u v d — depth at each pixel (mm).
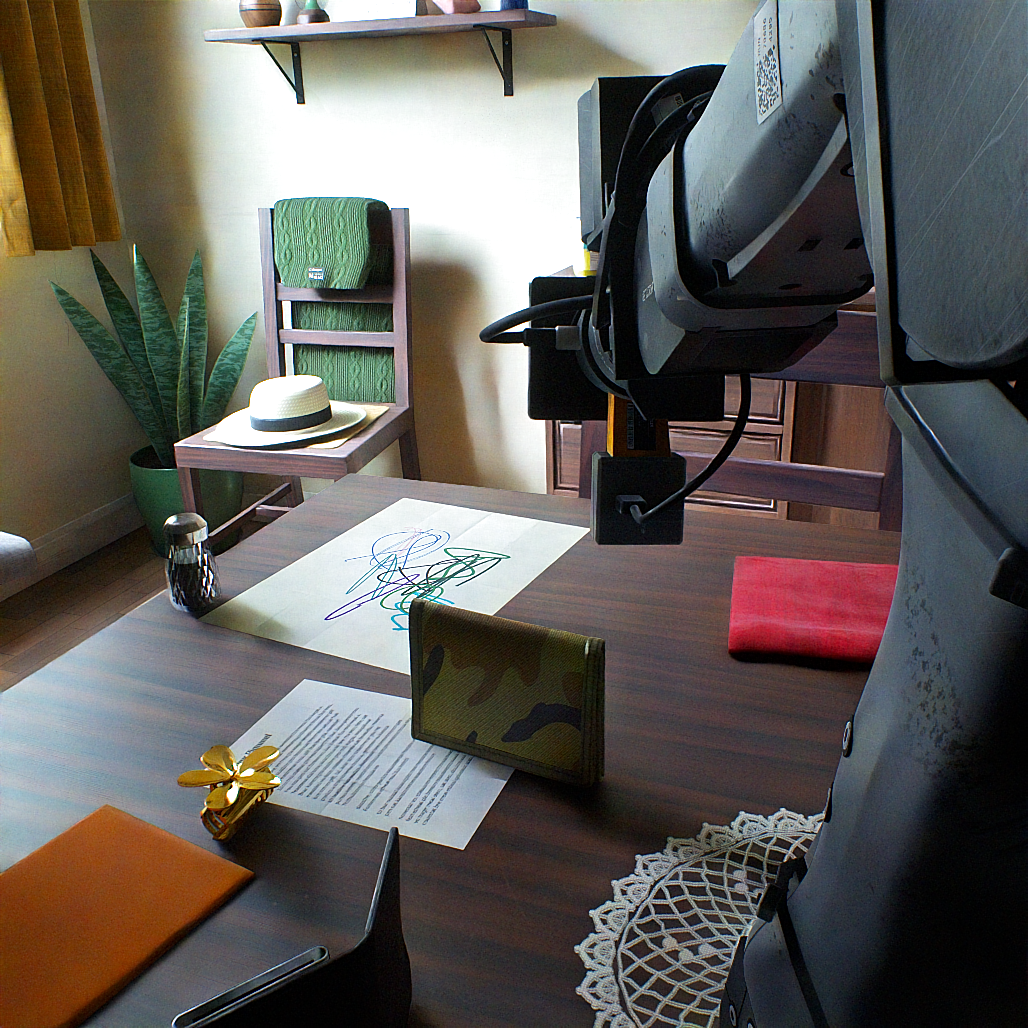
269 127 2612
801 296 291
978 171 110
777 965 241
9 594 2628
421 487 1077
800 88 201
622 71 2252
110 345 2586
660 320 349
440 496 1050
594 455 491
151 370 2731
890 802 180
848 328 1098
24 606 2577
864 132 136
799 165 218
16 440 2614
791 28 202
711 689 688
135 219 2863
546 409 518
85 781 613
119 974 470
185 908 508
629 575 859
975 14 108
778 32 209
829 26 182
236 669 732
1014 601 125
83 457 2834
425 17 2168
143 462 2822
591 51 2261
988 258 109
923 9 119
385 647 755
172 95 2681
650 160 351
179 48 2625
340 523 989
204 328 2730
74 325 2546
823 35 186
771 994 244
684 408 419
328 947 485
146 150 2770
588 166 424
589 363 466
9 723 675
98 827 569
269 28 2305
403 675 717
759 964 252
